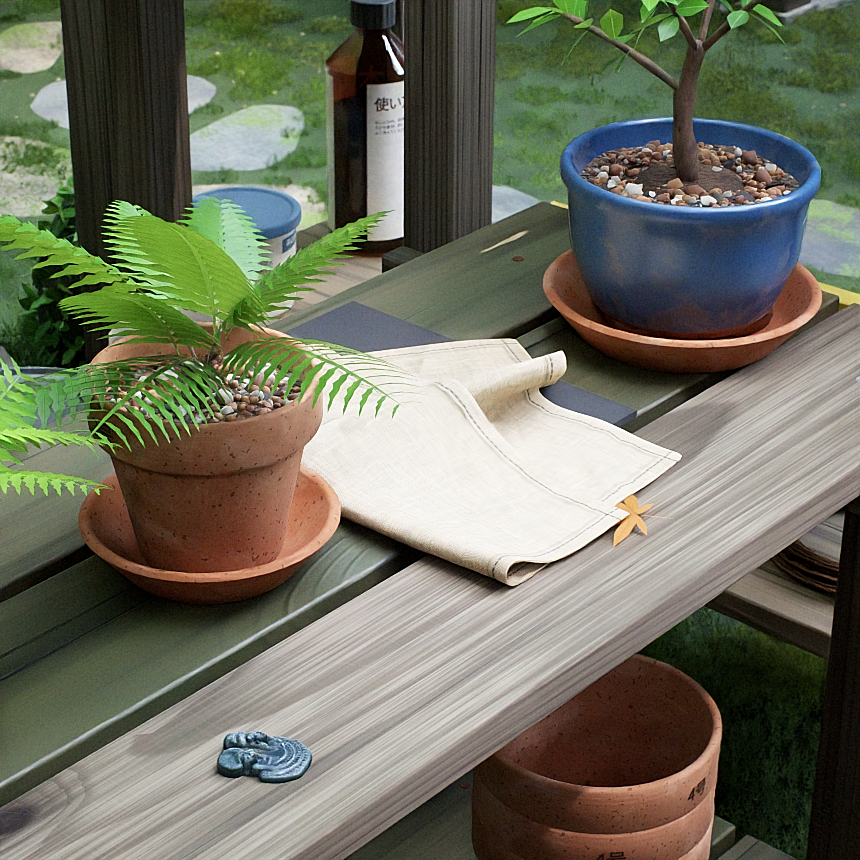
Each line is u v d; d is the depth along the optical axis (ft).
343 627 2.695
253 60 9.197
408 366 3.292
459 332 3.435
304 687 2.581
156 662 2.624
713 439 3.132
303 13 9.793
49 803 2.384
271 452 2.627
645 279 3.235
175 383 2.490
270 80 8.959
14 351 6.694
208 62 9.189
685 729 3.578
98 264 2.697
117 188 4.380
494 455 3.007
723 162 3.402
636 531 2.904
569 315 3.314
